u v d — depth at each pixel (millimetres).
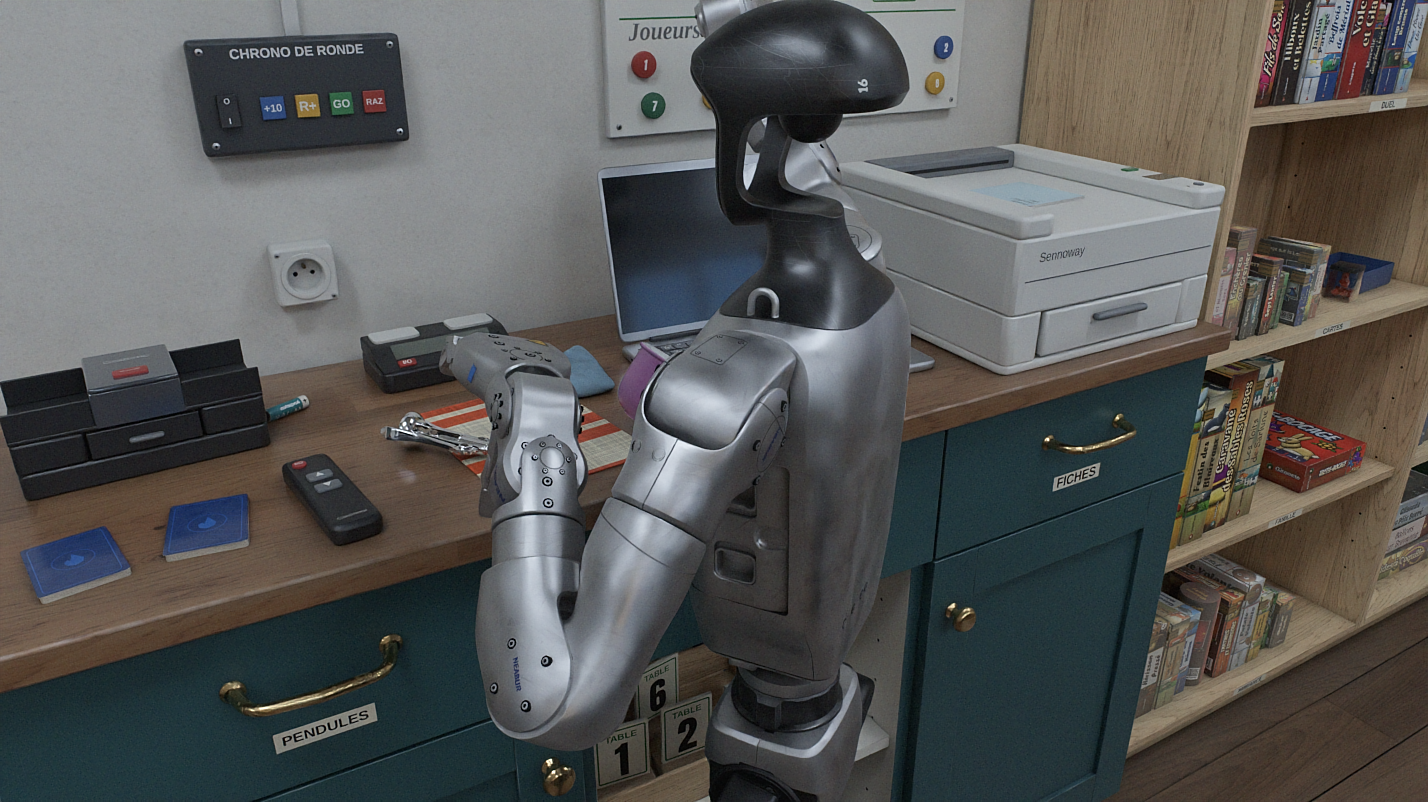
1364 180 1872
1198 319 1342
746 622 724
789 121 651
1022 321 1137
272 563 798
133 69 1022
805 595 686
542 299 1336
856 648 1345
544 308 1342
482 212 1255
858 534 713
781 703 801
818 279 663
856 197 1331
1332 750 1825
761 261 1301
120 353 978
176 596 756
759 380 590
